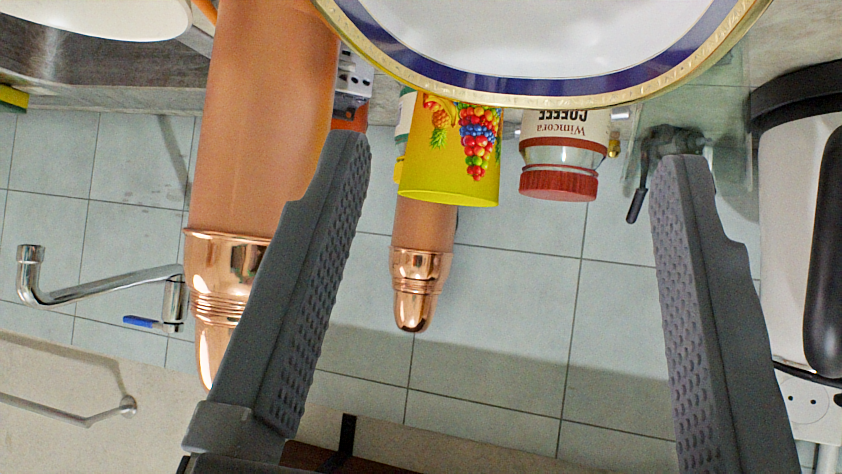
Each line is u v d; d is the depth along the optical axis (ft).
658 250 0.484
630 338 1.952
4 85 2.311
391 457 2.226
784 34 0.989
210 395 0.357
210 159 0.892
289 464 2.096
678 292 0.419
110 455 2.657
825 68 1.078
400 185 1.206
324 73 0.959
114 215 2.675
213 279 0.879
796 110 1.171
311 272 0.416
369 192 2.274
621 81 0.950
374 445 2.250
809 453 1.771
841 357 0.923
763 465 0.308
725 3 0.630
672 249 0.440
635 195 1.820
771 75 1.192
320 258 0.431
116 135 2.694
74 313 2.727
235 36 0.888
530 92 1.061
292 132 0.910
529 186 1.348
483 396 2.099
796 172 1.166
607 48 0.948
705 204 0.433
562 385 2.015
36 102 2.617
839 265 0.906
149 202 2.613
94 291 1.824
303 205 0.455
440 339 2.159
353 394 2.257
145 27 0.873
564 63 1.015
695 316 0.382
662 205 0.485
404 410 2.190
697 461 0.346
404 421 2.188
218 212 0.879
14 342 2.883
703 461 0.342
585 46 0.974
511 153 2.108
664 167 0.484
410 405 2.183
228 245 0.873
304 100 0.923
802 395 1.679
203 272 0.883
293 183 0.920
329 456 2.222
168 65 2.025
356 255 2.280
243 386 0.358
